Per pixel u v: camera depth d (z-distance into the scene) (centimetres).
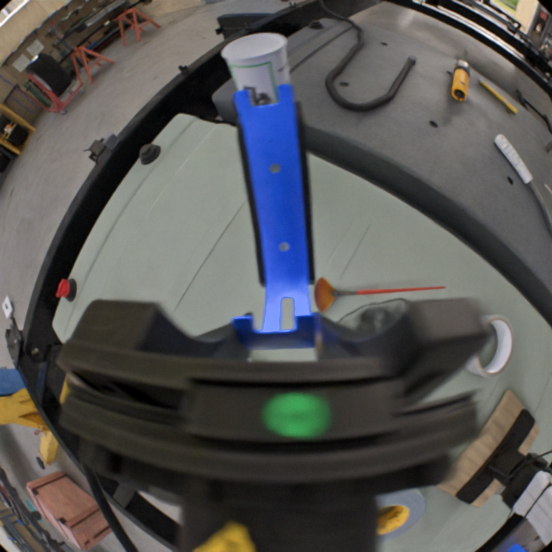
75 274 40.3
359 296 31.5
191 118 42.4
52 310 44.7
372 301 31.1
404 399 5.4
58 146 148.9
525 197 28.0
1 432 114.9
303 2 48.4
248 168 16.6
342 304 31.7
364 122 35.3
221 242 35.8
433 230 31.3
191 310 34.7
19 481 99.9
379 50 39.3
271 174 16.7
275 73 14.5
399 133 34.0
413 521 18.7
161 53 147.8
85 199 41.6
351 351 7.3
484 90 33.2
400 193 39.5
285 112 13.1
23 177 161.7
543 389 21.6
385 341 5.0
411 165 32.7
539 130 28.6
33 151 170.1
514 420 21.3
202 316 34.3
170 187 39.4
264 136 14.9
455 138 32.3
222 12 155.9
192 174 39.1
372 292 30.3
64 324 38.9
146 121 43.8
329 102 37.2
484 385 25.5
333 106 36.9
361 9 69.5
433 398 27.1
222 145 39.3
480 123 32.0
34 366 57.2
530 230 27.0
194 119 42.5
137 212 40.2
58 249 40.5
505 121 31.0
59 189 130.9
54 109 158.7
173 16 184.3
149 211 39.4
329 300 31.7
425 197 35.6
